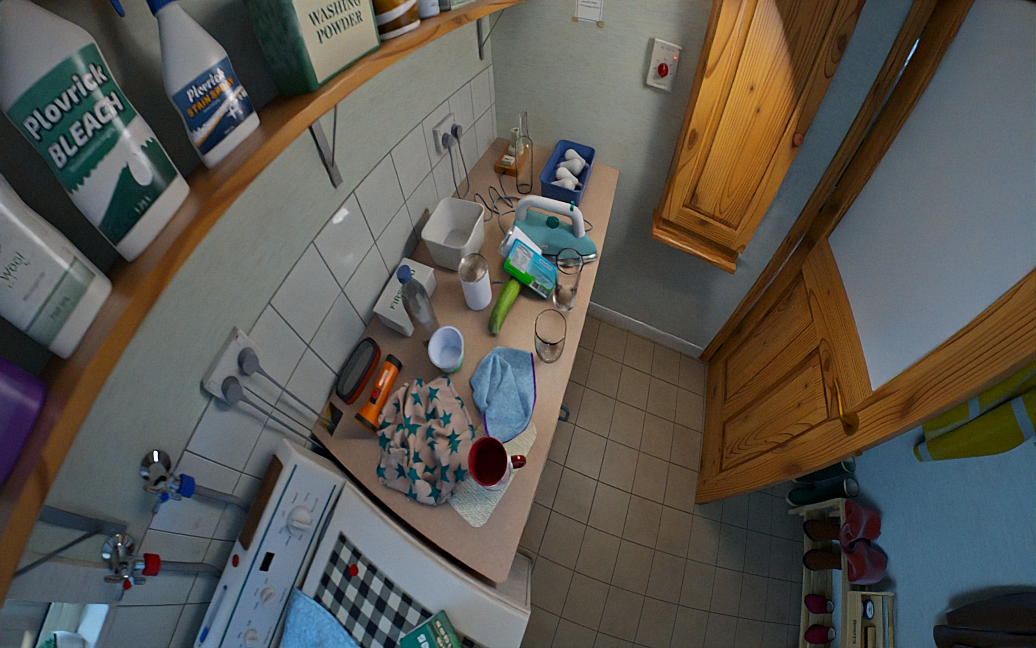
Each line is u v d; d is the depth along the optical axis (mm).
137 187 128
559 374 695
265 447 452
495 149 1212
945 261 260
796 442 678
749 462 913
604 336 1776
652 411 1525
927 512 445
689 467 1347
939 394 237
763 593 942
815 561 824
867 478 817
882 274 455
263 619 307
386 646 358
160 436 226
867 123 494
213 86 186
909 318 350
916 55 293
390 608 397
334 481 510
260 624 299
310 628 343
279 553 366
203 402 308
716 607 959
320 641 328
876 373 430
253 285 393
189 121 174
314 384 590
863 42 393
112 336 98
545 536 1216
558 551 1178
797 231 868
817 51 436
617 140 1058
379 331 750
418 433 606
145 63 133
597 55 866
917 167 338
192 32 142
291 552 392
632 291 1583
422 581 432
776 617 861
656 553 1141
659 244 1295
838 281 633
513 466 570
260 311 418
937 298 276
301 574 407
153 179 143
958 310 221
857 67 441
